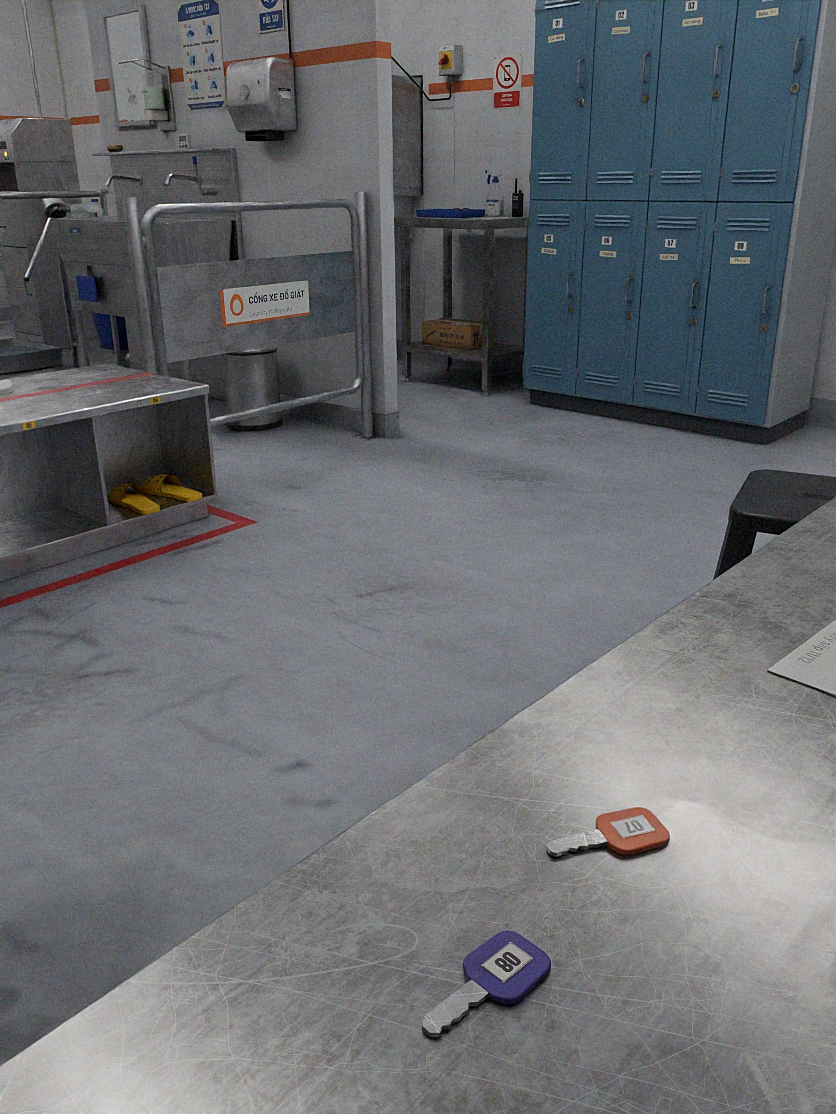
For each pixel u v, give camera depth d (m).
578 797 0.428
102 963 1.338
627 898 0.368
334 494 3.321
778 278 3.605
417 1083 0.293
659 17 3.617
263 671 2.129
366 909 0.364
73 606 2.465
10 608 2.457
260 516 3.111
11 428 2.483
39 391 2.851
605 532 2.941
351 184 3.746
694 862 0.387
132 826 1.622
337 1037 0.309
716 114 3.580
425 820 0.414
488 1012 0.318
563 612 2.404
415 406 4.592
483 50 4.759
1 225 6.094
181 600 2.494
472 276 5.222
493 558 2.749
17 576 2.656
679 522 3.020
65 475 2.882
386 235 3.743
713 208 3.693
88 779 1.750
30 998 1.281
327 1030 0.312
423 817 0.416
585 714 0.494
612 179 3.942
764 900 0.366
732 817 0.414
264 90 3.690
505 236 4.999
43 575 2.661
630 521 3.033
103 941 1.376
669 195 3.797
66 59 7.205
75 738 1.880
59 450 2.860
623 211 3.951
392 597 2.499
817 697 0.508
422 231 5.366
